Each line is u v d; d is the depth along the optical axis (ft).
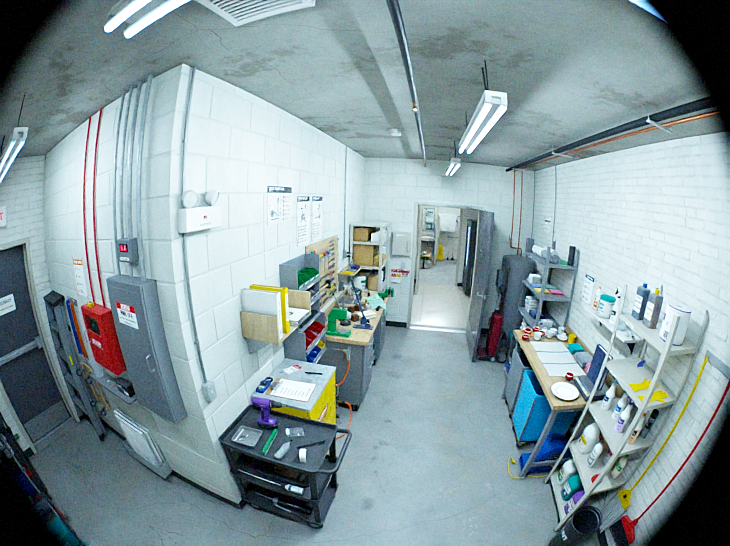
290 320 6.631
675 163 3.121
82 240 4.781
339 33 3.052
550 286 10.765
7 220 3.909
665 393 2.968
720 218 1.870
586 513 3.421
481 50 3.079
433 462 7.567
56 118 3.155
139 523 3.905
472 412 9.798
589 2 1.144
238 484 5.295
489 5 1.949
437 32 2.824
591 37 1.723
